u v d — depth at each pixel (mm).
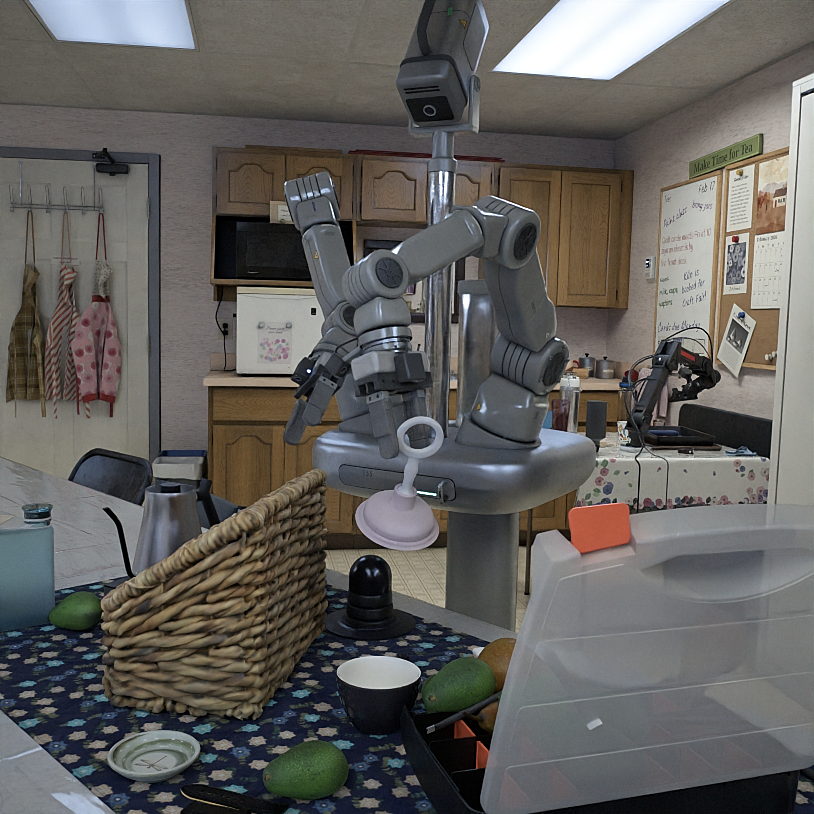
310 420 1343
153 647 1047
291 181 1605
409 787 910
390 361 1094
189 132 4777
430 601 3809
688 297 4262
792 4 2914
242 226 4450
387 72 3881
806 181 2824
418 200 4707
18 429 4776
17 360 4709
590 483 3174
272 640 1086
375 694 991
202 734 1013
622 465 3189
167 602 1041
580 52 3528
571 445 1689
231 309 4911
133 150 4737
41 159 4654
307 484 1220
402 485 1135
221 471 4387
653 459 3211
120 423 4866
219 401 4350
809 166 2808
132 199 4754
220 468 4385
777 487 2975
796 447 2871
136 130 4729
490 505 1517
